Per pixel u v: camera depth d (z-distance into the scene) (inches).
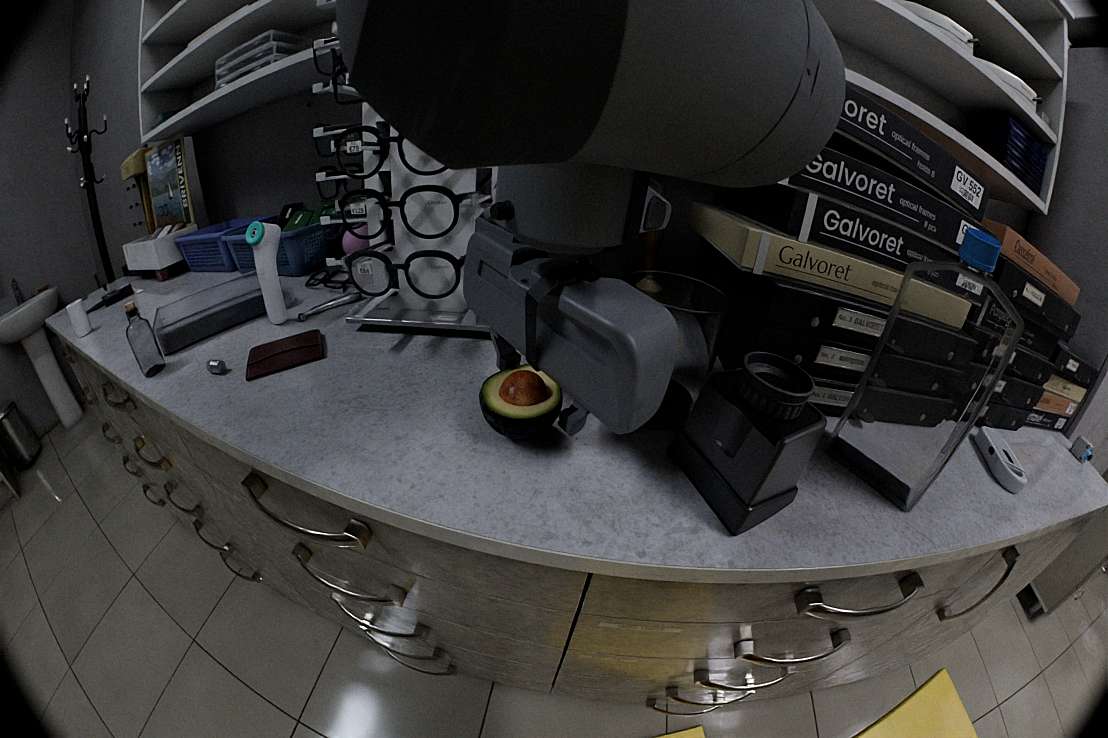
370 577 14.15
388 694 23.29
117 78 18.44
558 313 8.83
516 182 6.74
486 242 10.11
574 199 6.59
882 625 11.96
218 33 13.71
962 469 9.92
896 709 4.82
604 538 8.33
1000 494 8.17
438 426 11.34
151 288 21.76
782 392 7.32
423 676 25.74
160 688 12.69
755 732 21.02
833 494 9.50
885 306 11.09
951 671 18.42
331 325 16.89
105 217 33.05
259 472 11.30
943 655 20.82
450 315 16.89
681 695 20.00
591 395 8.72
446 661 22.12
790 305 11.23
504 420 9.72
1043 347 9.64
